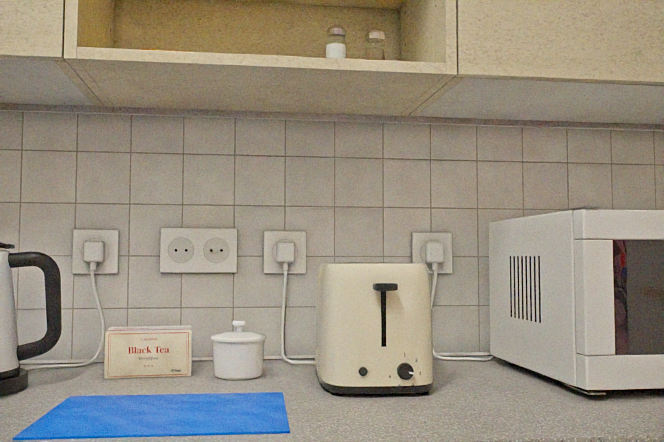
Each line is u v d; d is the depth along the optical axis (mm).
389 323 944
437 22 1098
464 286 1357
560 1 1084
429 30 1143
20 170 1253
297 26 1318
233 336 1079
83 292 1255
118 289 1264
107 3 1201
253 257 1302
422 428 768
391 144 1354
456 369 1182
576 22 1085
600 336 929
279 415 818
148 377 1096
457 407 878
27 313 1239
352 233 1332
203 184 1298
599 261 935
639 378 933
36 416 824
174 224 1285
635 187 1422
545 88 1136
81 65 1008
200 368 1187
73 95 1192
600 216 940
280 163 1321
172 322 1274
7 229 1243
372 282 950
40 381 1059
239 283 1296
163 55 991
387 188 1348
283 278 1308
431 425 782
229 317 1289
